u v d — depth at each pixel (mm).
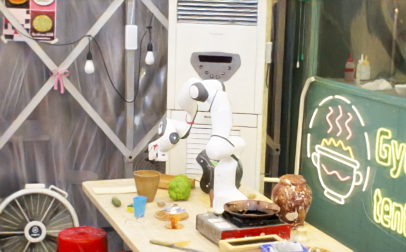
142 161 6208
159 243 3662
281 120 5817
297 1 5555
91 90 6783
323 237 3849
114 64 6810
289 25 5636
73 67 6694
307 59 5415
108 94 6840
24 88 6587
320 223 5359
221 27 4953
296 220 3929
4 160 6641
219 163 4276
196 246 3666
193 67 5022
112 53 6786
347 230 5028
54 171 6804
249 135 5045
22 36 5049
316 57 5370
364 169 4811
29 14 5126
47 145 6741
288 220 3928
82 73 6730
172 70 5056
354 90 4881
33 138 5682
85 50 6702
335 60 5830
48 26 5179
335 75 5853
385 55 5967
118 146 5401
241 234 3649
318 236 3862
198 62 5011
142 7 6801
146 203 4243
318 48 5428
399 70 6033
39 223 4955
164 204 4268
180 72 5050
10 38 5112
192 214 4169
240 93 5007
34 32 5154
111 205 4293
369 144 4747
